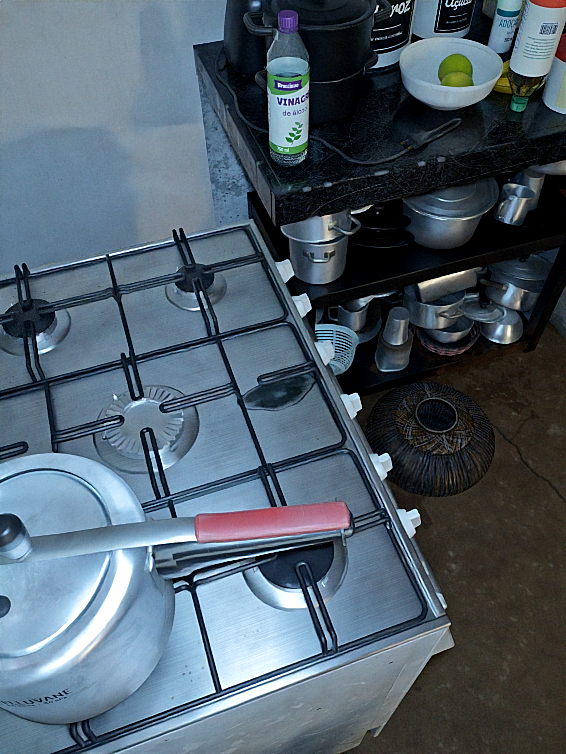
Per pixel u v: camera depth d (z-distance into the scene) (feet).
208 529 1.741
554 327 6.933
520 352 6.723
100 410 2.866
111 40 4.538
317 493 2.604
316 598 2.237
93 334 3.144
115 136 5.092
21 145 4.896
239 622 2.295
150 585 1.818
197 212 5.916
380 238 5.019
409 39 4.491
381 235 5.058
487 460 5.574
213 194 5.801
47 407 2.830
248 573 2.391
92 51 4.552
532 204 5.475
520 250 5.331
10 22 4.246
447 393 5.829
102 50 4.569
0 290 3.337
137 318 3.206
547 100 4.155
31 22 4.286
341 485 2.626
